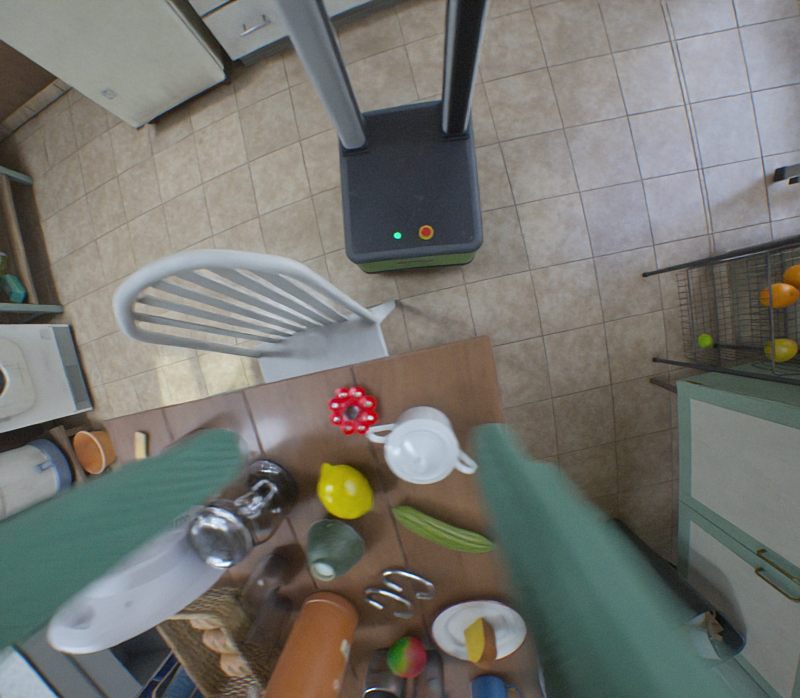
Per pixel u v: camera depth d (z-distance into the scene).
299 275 0.364
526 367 1.111
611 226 0.986
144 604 0.280
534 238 1.032
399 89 0.999
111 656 0.671
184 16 0.766
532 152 0.981
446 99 0.626
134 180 1.192
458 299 1.104
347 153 0.805
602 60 0.890
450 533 0.382
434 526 0.385
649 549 0.936
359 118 0.712
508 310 1.086
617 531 1.077
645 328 1.026
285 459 0.431
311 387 0.406
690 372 1.026
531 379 1.115
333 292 0.462
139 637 0.839
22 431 1.358
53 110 1.191
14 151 1.261
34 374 1.166
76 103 1.169
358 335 0.736
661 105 0.888
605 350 1.060
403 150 0.792
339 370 0.397
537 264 1.046
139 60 0.801
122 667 0.676
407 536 0.426
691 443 0.852
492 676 0.451
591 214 0.989
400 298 1.130
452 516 0.411
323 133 1.060
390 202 0.821
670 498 1.113
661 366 1.039
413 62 0.975
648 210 0.957
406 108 0.770
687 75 0.857
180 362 1.306
